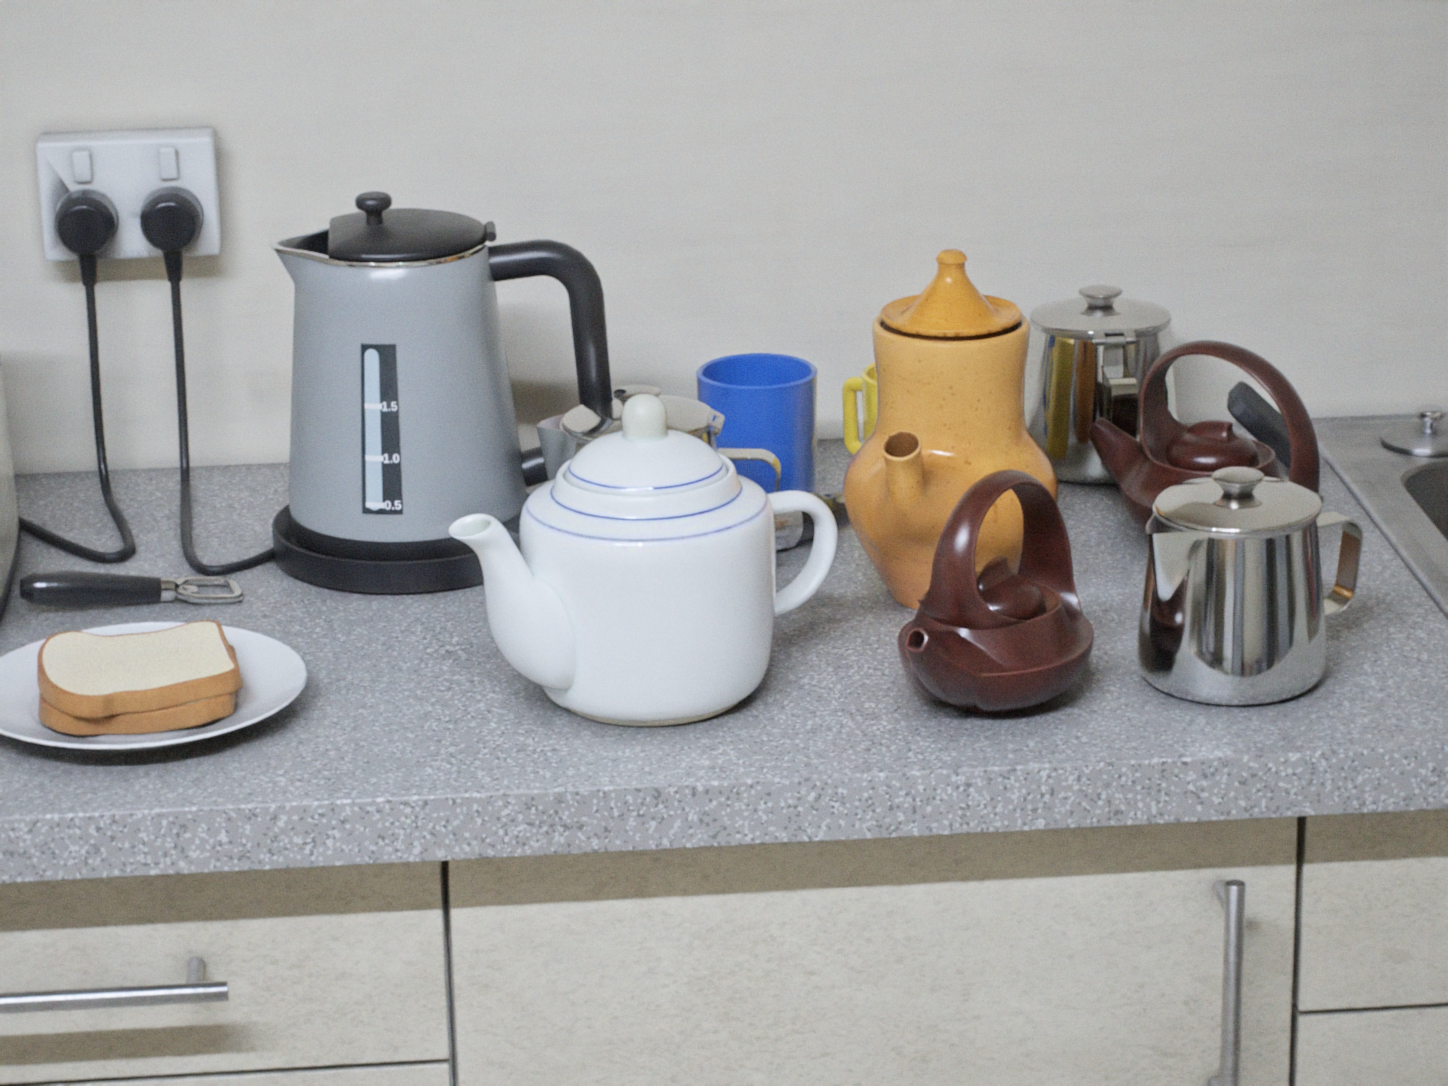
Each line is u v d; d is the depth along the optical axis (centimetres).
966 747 215.6
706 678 217.5
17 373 264.3
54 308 263.0
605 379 246.2
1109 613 235.9
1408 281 270.9
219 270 263.1
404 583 241.0
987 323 231.7
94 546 251.5
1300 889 221.9
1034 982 221.8
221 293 263.7
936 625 218.2
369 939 217.2
